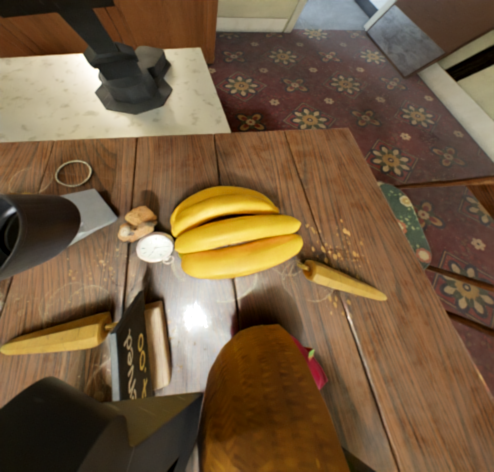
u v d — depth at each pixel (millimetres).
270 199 302
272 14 1561
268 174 322
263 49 1602
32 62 542
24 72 522
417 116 1363
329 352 223
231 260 185
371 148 1206
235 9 1495
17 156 307
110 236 263
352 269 264
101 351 210
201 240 194
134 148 328
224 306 236
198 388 202
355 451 189
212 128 478
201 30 1079
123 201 286
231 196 239
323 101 1369
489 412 209
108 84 421
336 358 220
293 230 221
